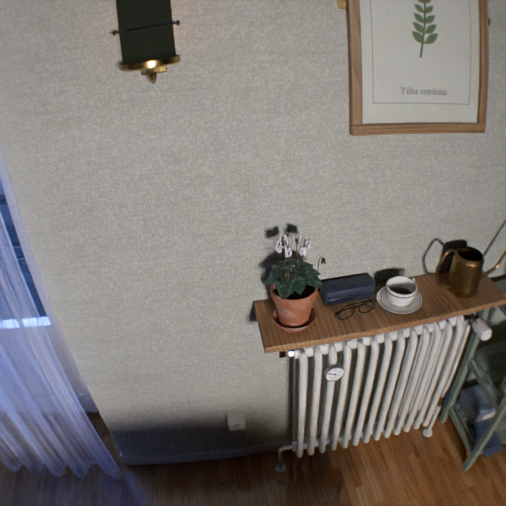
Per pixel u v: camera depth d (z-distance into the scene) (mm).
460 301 1168
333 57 943
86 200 1053
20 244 1400
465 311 1137
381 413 1436
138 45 756
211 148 1029
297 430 1535
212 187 1081
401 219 1195
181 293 1232
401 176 1125
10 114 907
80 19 823
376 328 1117
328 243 1206
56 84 893
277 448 1688
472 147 1101
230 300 1264
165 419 1520
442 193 1168
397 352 1267
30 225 1065
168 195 1077
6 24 789
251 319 1310
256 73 947
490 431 1279
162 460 1653
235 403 1509
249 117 1001
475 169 1139
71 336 1269
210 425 1565
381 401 1632
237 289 1247
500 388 1293
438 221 1215
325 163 1083
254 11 869
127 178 1040
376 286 1279
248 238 1167
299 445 1453
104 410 1465
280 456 1556
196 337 1322
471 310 1139
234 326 1317
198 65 922
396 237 1225
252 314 1301
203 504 1484
